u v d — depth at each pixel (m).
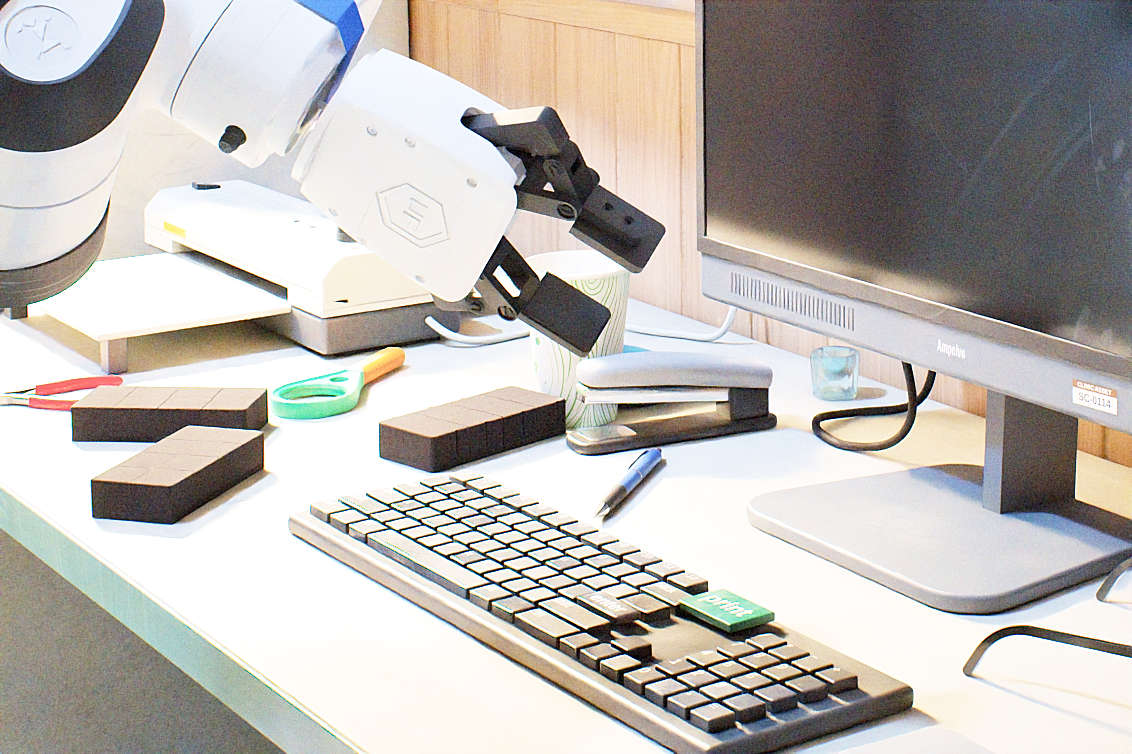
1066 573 1.327
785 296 1.534
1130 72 1.260
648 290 2.028
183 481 1.462
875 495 1.461
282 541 1.419
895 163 1.429
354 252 1.847
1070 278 1.310
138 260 2.046
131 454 1.598
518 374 1.793
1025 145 1.332
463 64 2.268
